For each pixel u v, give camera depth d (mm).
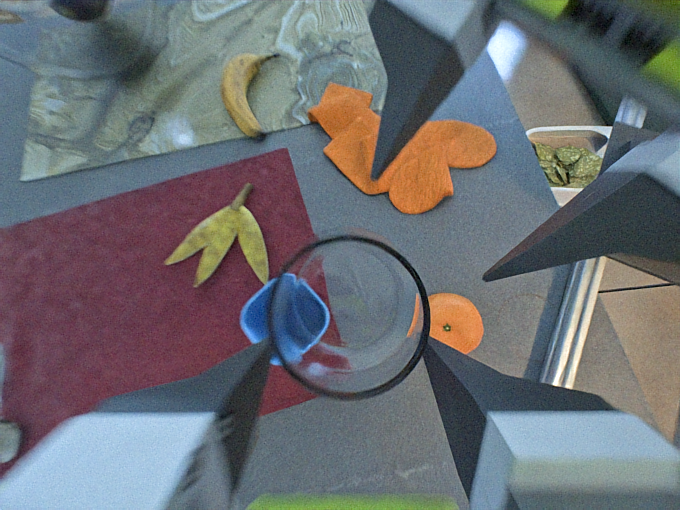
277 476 271
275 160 362
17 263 341
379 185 334
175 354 303
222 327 309
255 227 328
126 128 387
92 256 338
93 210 355
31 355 311
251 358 104
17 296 330
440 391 102
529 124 1399
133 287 326
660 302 1149
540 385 80
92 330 315
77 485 54
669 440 1022
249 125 353
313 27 420
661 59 71
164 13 444
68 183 371
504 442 61
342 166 350
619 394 276
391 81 105
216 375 90
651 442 59
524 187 338
